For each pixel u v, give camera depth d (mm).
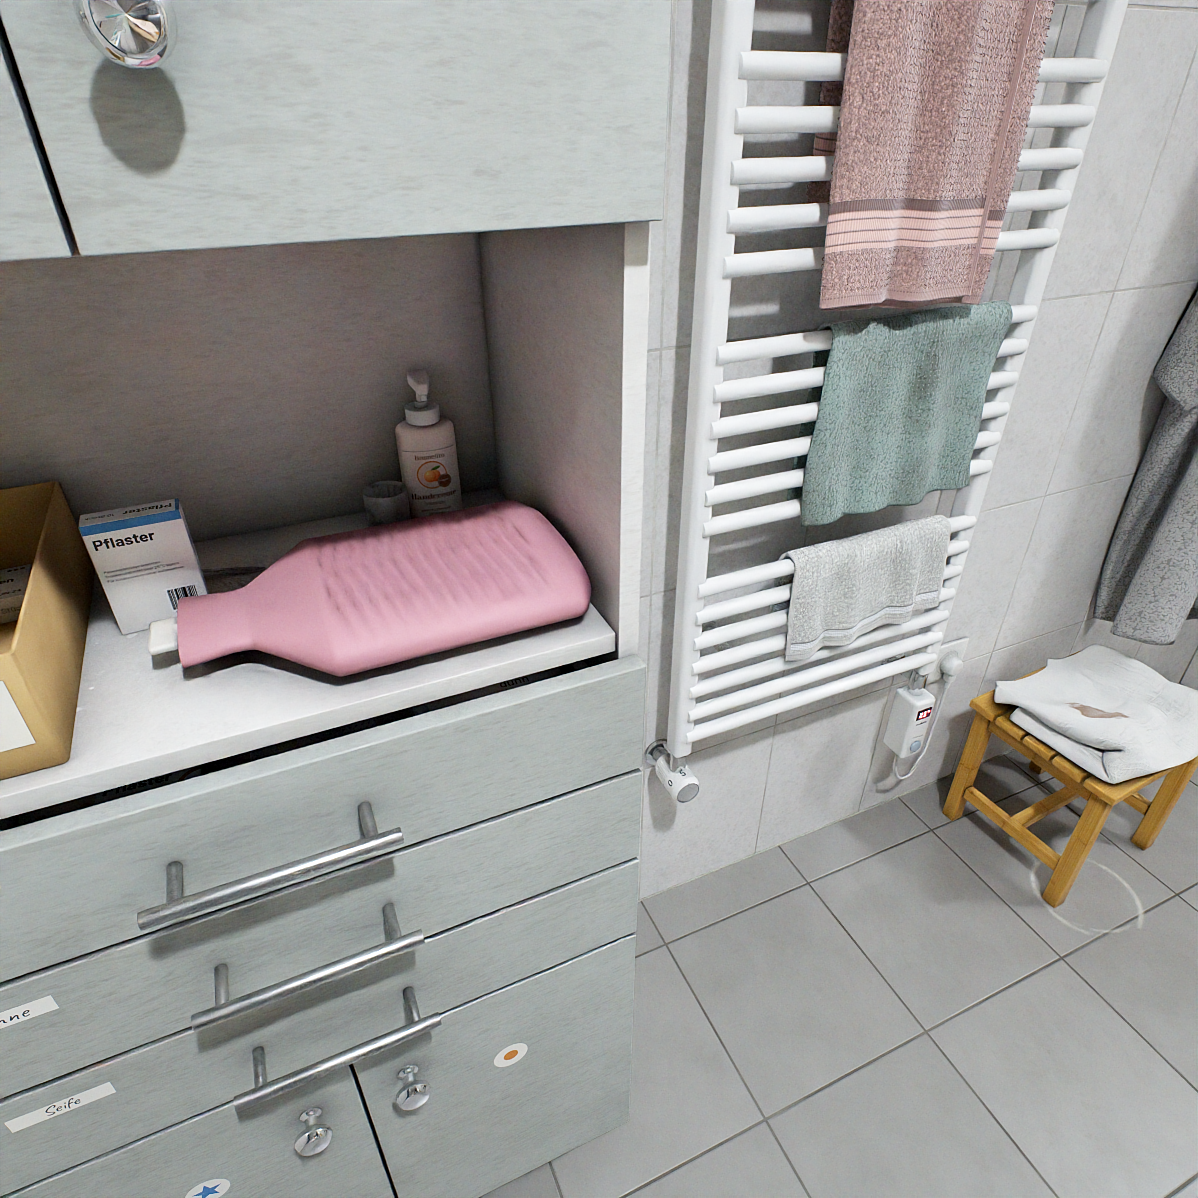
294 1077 641
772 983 1299
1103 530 1465
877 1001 1273
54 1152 624
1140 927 1387
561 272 569
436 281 733
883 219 787
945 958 1337
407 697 576
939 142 771
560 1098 936
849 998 1277
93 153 334
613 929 801
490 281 727
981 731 1459
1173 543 1342
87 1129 627
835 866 1495
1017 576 1423
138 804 506
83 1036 577
